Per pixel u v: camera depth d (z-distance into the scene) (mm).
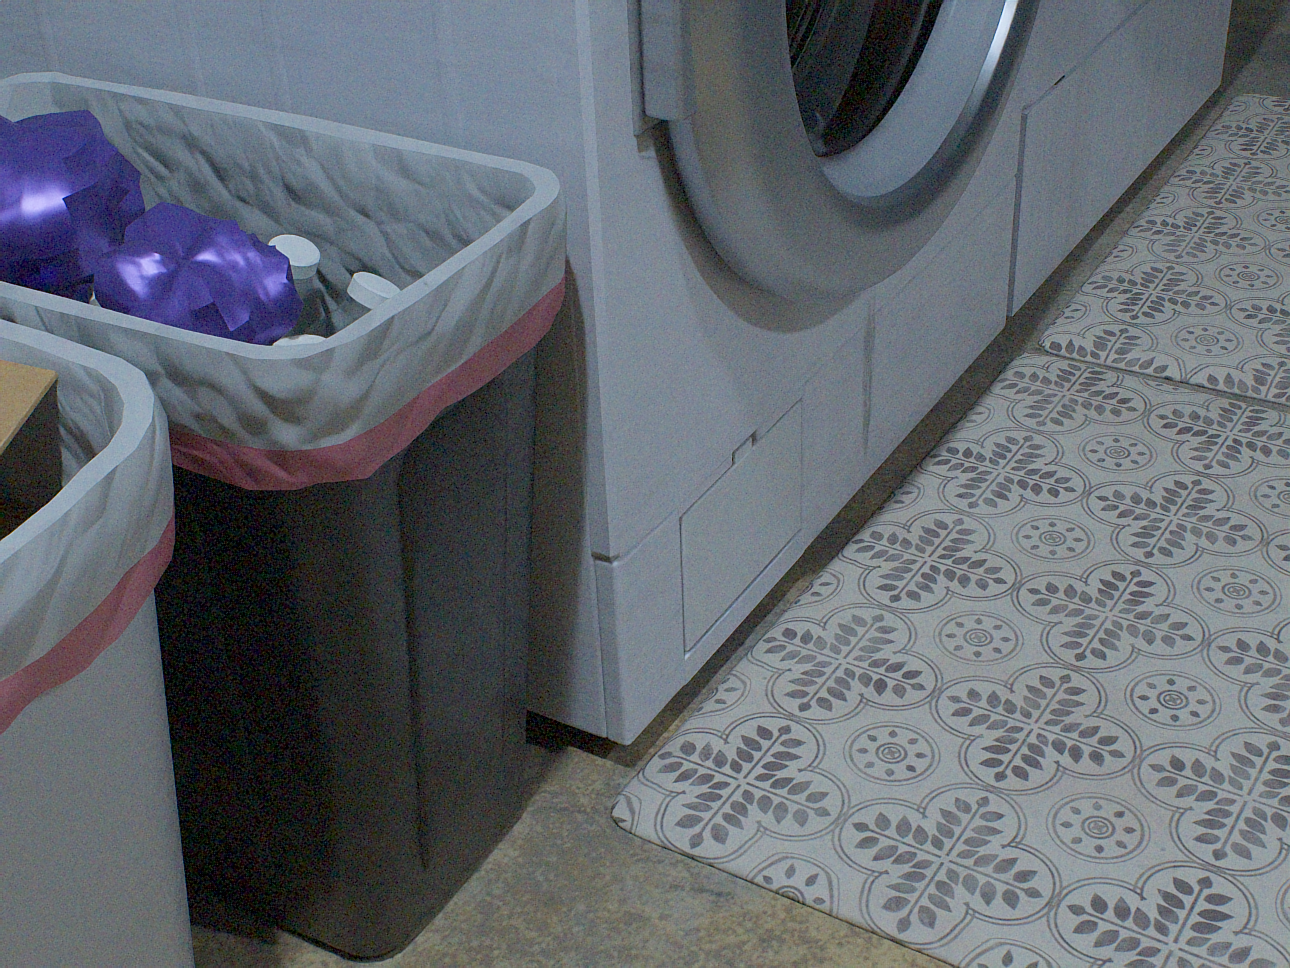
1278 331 1733
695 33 1008
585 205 1029
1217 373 1674
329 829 1051
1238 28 2474
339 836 1052
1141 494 1508
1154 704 1284
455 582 1027
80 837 827
